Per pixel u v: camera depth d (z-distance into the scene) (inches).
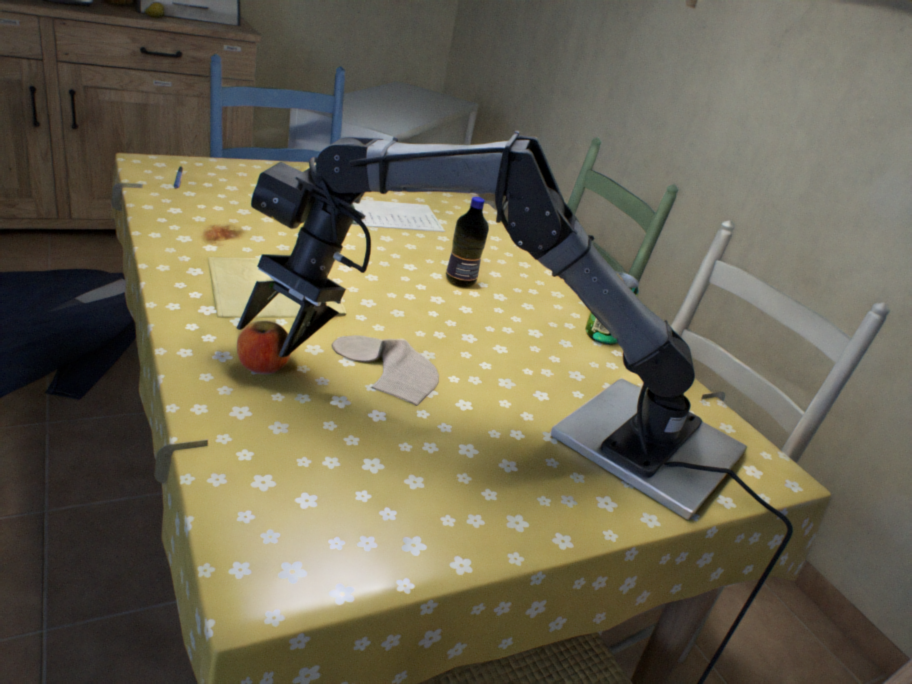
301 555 27.92
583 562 30.80
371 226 58.28
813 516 38.39
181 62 101.41
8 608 55.23
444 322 46.62
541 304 51.83
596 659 40.57
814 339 50.05
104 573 59.55
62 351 83.83
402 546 29.33
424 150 33.19
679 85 84.18
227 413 34.46
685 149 84.05
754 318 76.98
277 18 119.04
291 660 25.39
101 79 98.35
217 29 100.77
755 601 71.18
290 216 35.57
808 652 66.86
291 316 43.41
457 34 131.47
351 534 29.35
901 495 64.11
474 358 43.41
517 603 30.01
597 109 97.71
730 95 77.74
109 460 70.71
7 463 67.82
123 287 99.22
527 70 112.07
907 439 63.28
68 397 77.47
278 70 123.56
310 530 29.11
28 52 93.16
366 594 26.93
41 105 96.98
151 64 99.95
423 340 44.09
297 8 119.52
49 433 72.31
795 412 50.89
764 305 53.37
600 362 46.04
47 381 79.27
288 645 25.01
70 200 105.00
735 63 76.86
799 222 71.33
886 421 64.86
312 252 35.96
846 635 69.60
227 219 54.02
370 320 44.96
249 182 61.59
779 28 71.80
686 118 83.57
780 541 37.96
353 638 26.37
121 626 55.76
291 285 35.92
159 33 98.32
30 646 52.98
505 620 30.29
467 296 50.60
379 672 27.90
